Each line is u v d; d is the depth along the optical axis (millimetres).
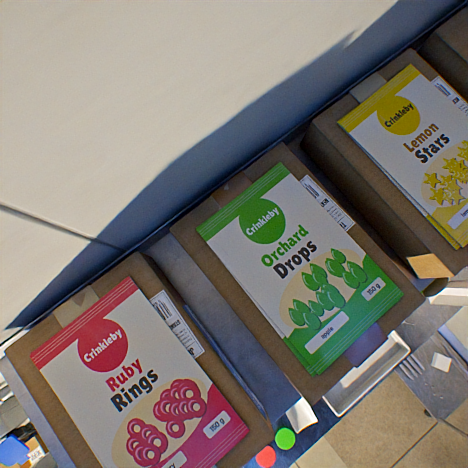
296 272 337
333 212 353
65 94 138
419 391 1972
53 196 192
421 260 375
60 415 310
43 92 130
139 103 174
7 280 241
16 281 252
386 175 363
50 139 153
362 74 417
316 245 343
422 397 1965
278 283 334
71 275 321
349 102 382
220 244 342
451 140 370
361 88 385
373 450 2014
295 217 349
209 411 309
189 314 354
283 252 341
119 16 124
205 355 323
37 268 258
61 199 200
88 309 327
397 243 395
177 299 356
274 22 195
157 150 229
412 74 386
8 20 101
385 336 327
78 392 311
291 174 359
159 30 143
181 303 361
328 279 336
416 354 2015
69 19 113
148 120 192
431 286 1233
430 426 2046
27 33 107
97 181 211
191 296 402
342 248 343
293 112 359
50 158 164
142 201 286
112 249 339
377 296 333
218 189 357
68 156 172
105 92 152
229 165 365
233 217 348
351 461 2000
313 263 339
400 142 368
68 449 305
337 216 352
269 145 404
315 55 273
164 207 337
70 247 266
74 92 140
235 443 304
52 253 254
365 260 341
